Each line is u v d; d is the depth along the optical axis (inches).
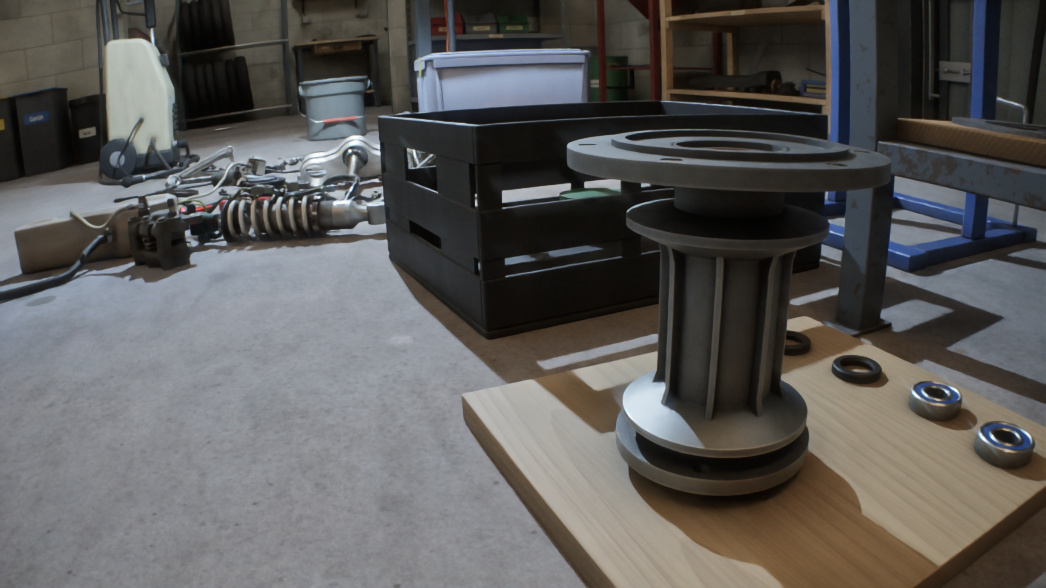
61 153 125.95
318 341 21.64
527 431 14.34
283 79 266.44
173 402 17.42
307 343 21.50
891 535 9.89
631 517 11.28
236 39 252.94
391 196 28.95
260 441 15.45
